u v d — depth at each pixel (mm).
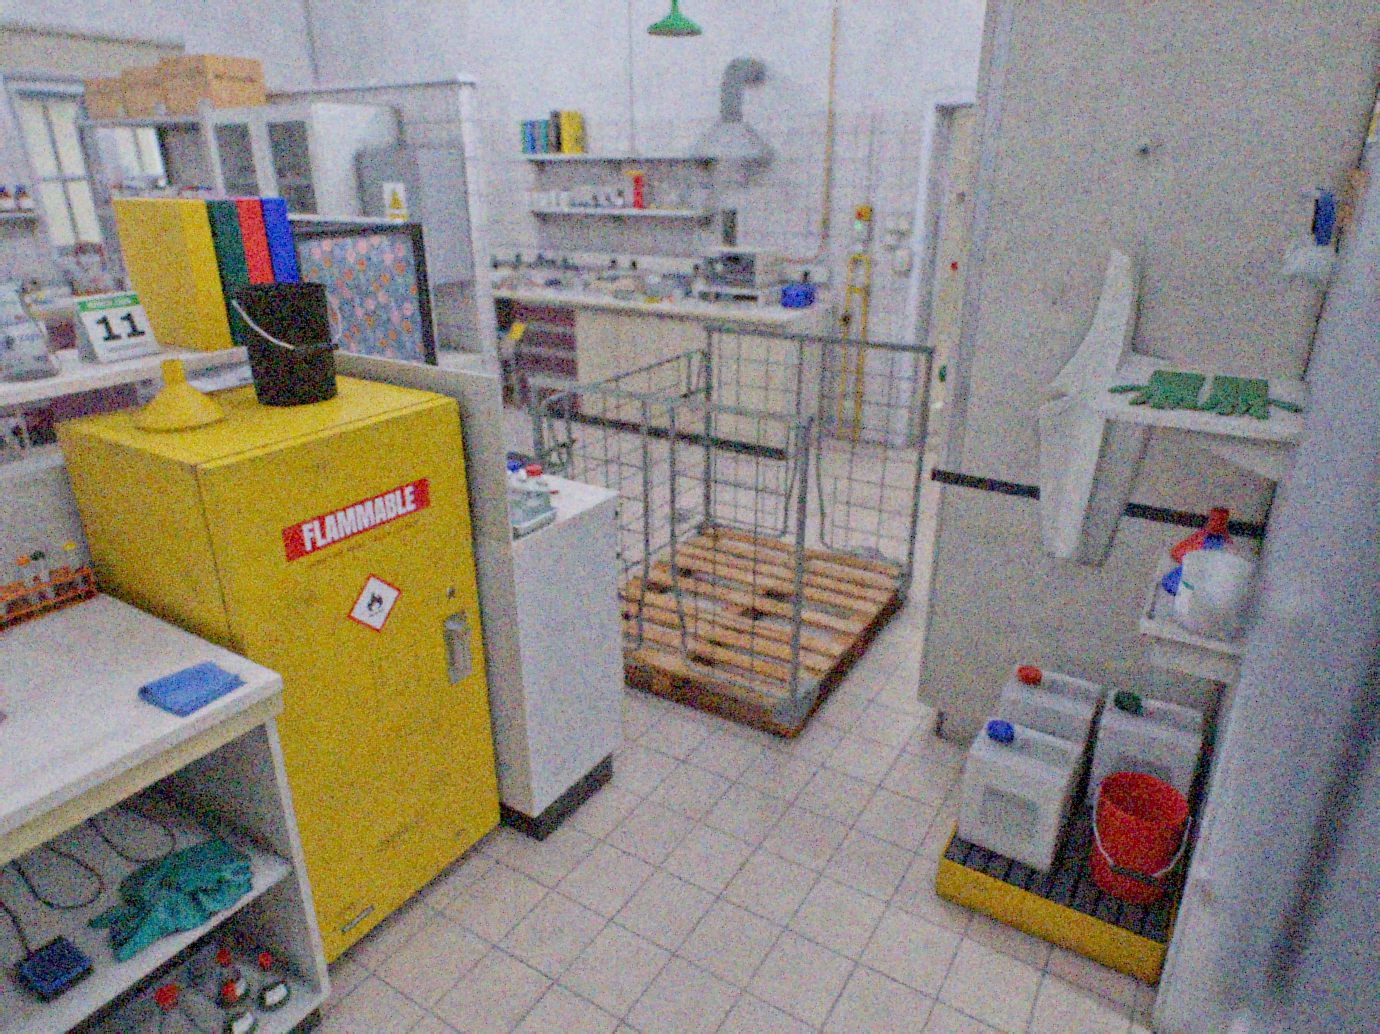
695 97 5839
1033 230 2254
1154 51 2004
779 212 5769
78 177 6348
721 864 2353
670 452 2733
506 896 2251
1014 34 2141
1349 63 1834
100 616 1756
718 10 5573
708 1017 1930
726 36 5598
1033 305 2310
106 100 4558
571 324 6070
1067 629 2534
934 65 5006
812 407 5764
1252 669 461
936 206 5357
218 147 4083
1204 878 584
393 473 1867
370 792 1989
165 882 1655
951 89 4998
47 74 6021
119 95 4493
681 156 5777
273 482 1634
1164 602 1849
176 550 1671
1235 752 449
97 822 1842
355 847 1983
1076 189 2173
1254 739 375
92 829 1822
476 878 2308
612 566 2458
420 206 3762
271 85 7337
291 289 1971
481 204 4018
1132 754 2267
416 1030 1902
